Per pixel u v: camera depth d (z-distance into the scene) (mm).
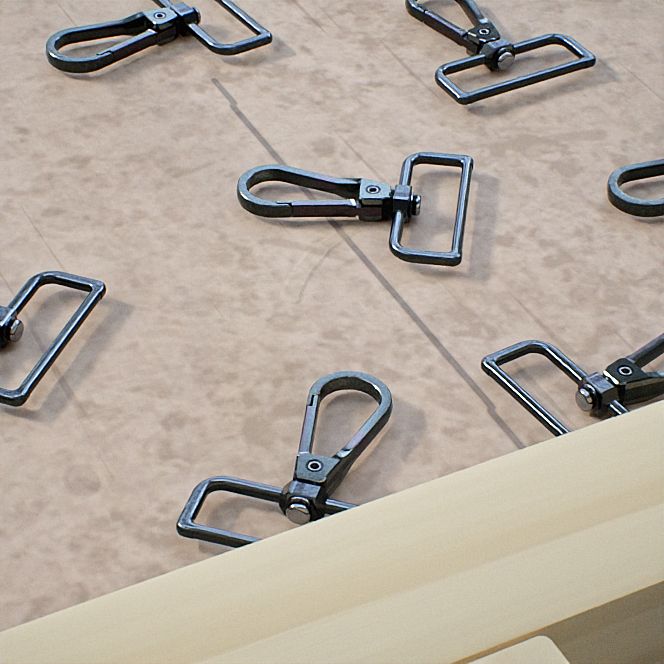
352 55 524
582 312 440
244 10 541
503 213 469
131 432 405
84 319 428
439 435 407
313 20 538
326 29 534
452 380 421
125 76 513
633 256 457
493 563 183
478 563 183
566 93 512
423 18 533
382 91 510
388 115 502
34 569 374
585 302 443
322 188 470
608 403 408
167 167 481
